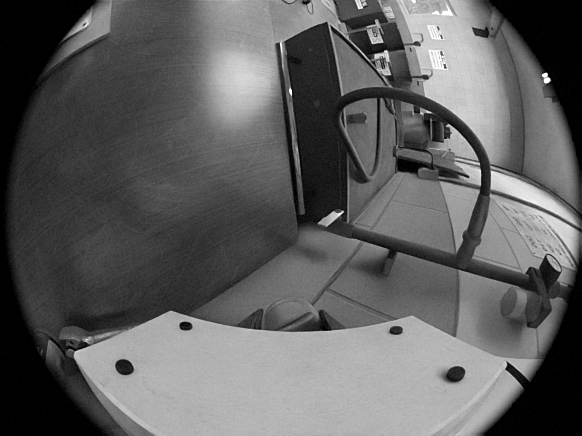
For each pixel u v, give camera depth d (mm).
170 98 119
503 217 245
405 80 1644
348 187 313
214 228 203
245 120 199
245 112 195
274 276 260
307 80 262
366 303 187
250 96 192
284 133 255
